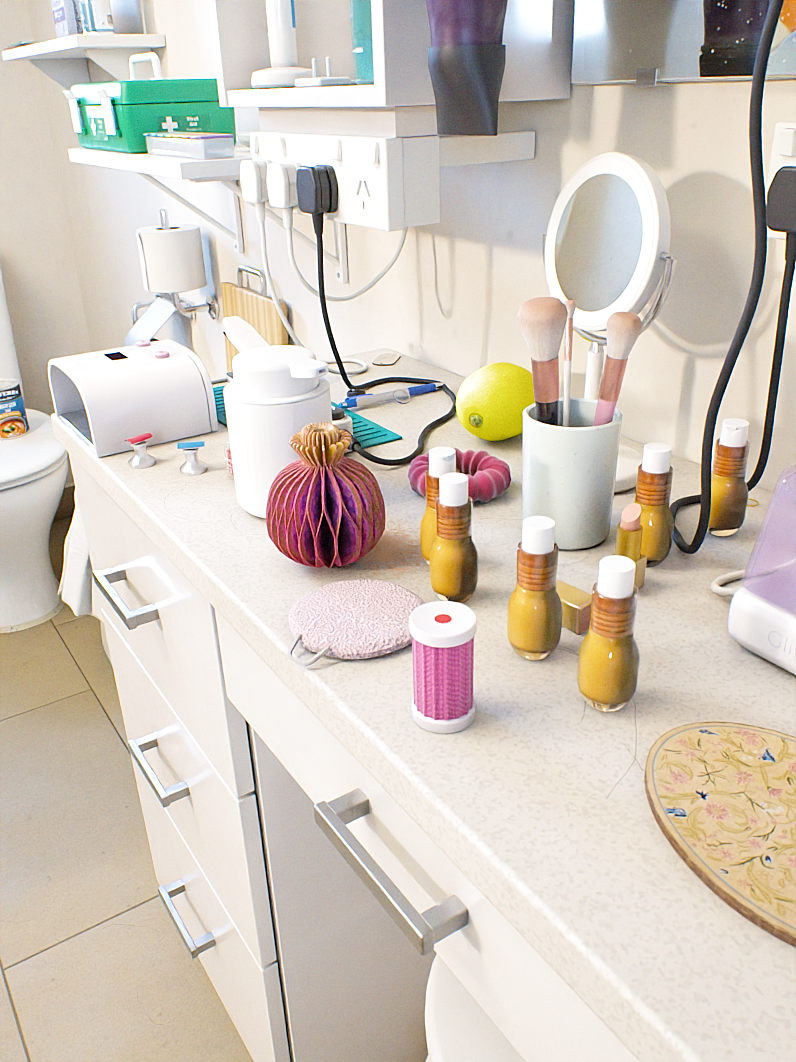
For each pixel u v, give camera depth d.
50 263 2.376
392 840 0.513
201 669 0.768
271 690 0.624
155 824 1.176
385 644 0.538
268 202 0.965
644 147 0.758
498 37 0.649
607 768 0.447
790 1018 0.326
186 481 0.795
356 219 0.826
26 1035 1.185
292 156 0.895
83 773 1.641
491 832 0.411
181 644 0.803
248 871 0.825
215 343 1.706
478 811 0.423
